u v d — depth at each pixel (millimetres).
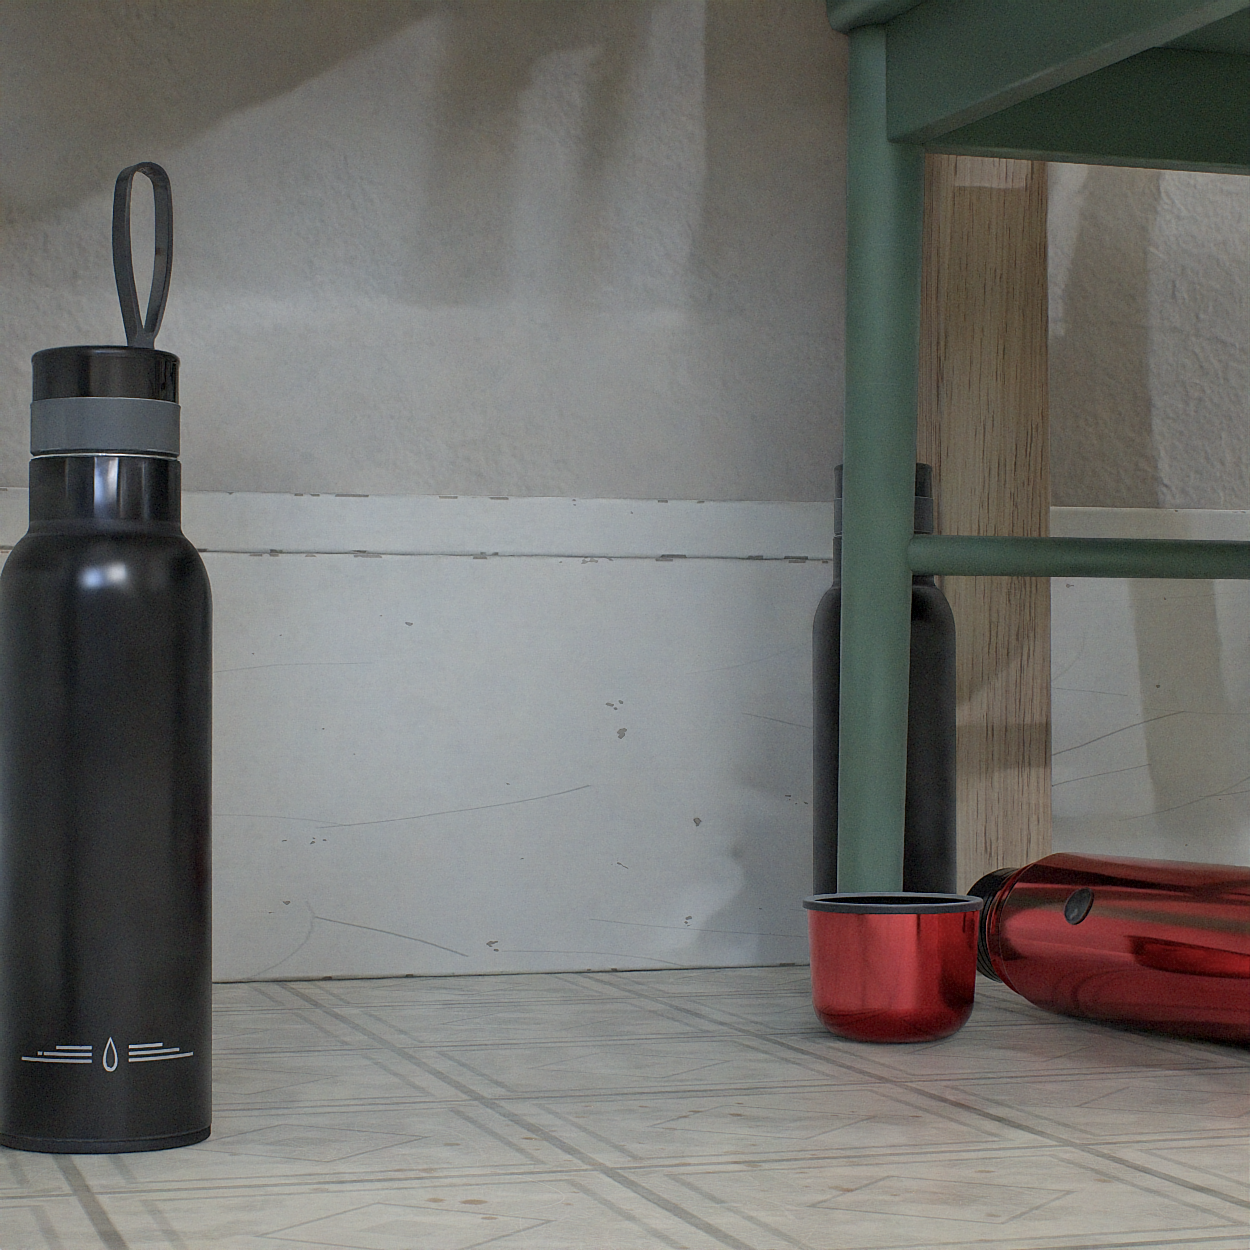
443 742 1413
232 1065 1075
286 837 1390
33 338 1381
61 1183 815
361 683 1402
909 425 1265
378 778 1403
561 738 1430
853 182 1270
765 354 1486
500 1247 721
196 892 887
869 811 1258
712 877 1450
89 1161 854
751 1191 802
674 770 1446
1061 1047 1126
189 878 884
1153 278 1550
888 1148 877
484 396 1444
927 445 1429
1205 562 1314
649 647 1444
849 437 1268
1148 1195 793
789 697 1464
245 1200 788
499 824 1420
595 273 1462
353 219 1427
